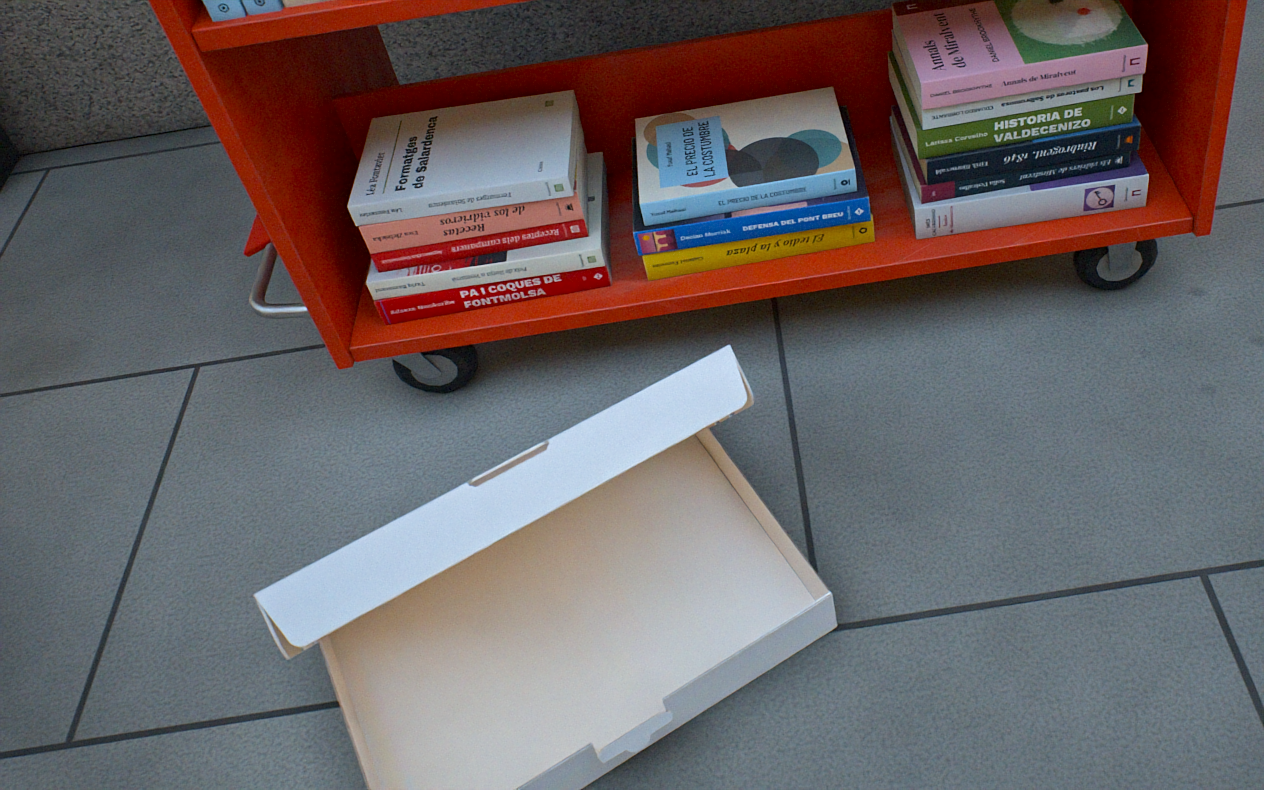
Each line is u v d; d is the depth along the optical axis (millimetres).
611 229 1178
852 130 1150
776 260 1117
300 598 762
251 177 963
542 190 1044
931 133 1049
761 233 1089
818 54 1175
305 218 1047
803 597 979
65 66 1529
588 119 1199
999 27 1055
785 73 1186
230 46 892
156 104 1577
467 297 1105
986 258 1101
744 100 1202
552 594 1009
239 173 960
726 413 843
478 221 1064
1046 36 1036
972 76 1010
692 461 1095
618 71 1166
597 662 958
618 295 1108
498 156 1069
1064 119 1057
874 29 1163
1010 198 1092
